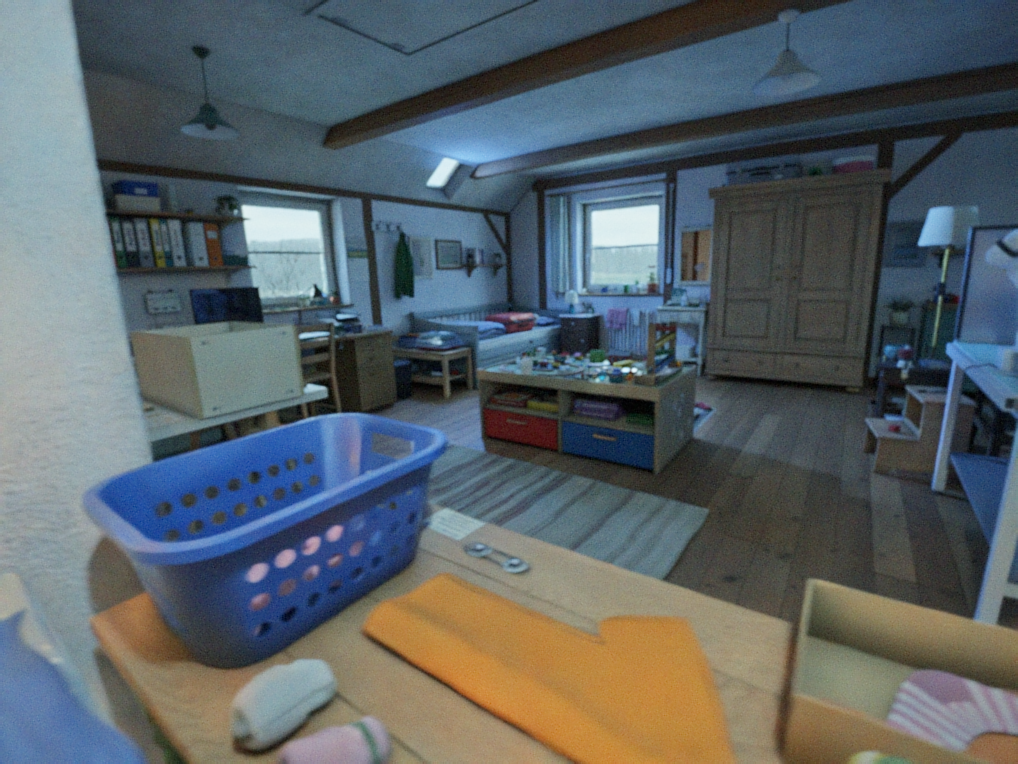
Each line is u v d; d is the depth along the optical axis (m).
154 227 3.217
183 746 0.467
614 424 3.034
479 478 2.908
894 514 2.295
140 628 0.636
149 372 1.817
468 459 3.214
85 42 2.396
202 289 3.640
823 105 3.630
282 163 4.060
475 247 6.442
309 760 0.401
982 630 0.478
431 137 4.470
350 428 0.912
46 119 0.620
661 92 3.510
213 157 3.648
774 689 0.511
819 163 4.729
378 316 5.247
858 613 0.544
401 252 5.272
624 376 3.034
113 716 0.749
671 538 2.168
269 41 2.531
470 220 6.306
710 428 3.672
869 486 2.601
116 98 2.916
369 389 4.372
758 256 4.704
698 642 0.582
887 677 0.511
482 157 5.310
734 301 4.921
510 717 0.479
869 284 4.222
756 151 5.028
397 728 0.484
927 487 2.554
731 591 1.803
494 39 2.633
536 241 6.811
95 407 0.699
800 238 4.464
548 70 2.806
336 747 0.413
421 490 0.735
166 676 0.554
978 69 3.083
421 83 3.204
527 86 2.975
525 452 3.321
